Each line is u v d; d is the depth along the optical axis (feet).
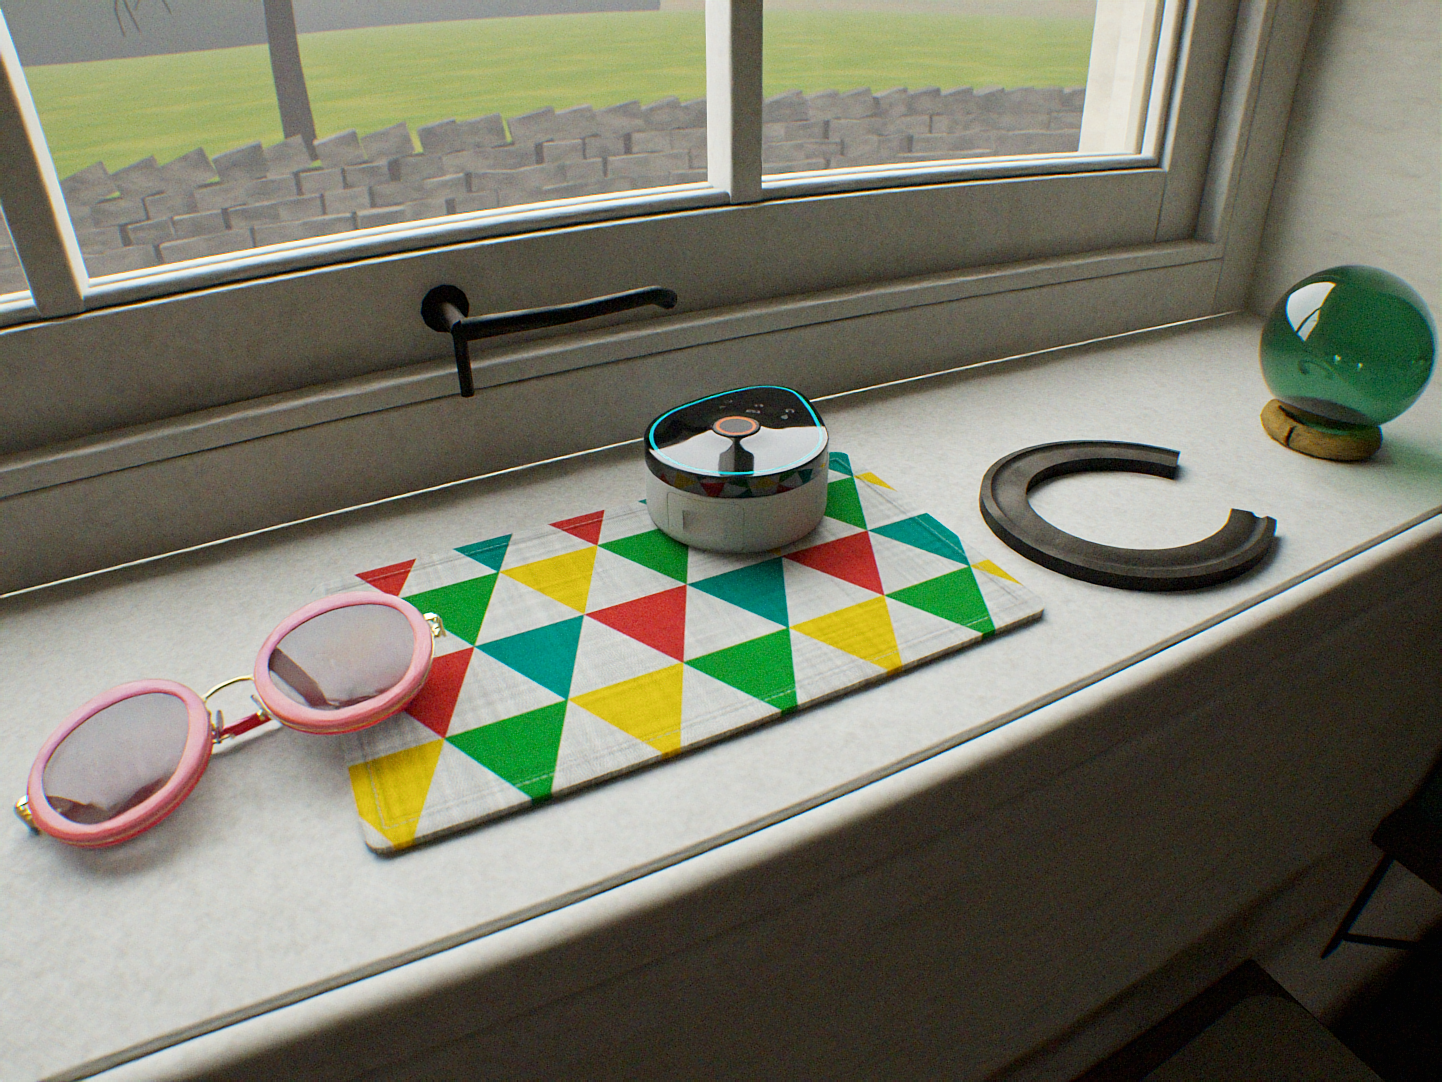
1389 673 1.642
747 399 1.401
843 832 0.886
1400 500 1.393
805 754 0.962
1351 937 2.593
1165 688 1.065
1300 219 2.026
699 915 0.839
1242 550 1.236
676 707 1.010
